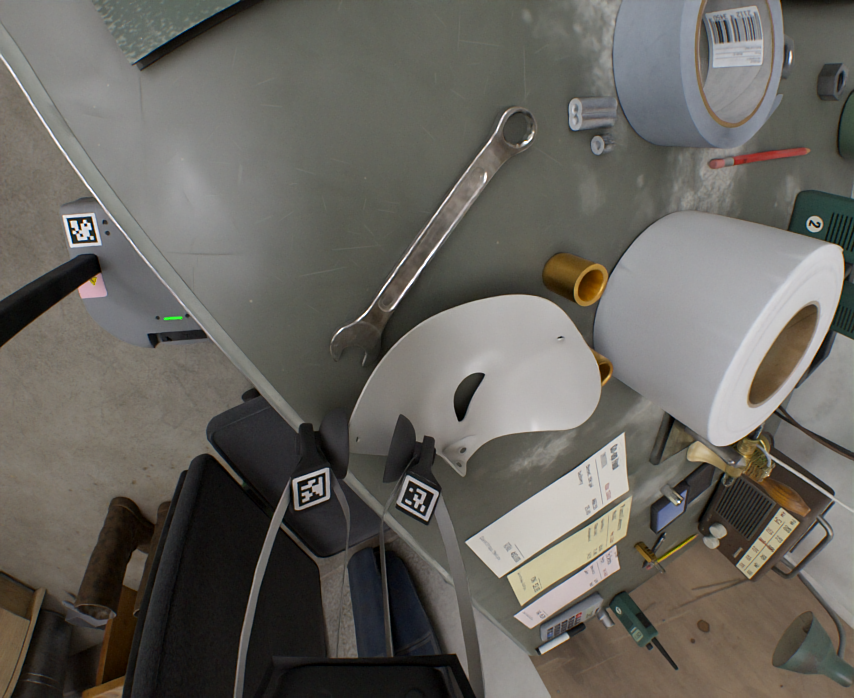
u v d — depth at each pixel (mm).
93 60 105
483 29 149
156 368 873
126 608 1137
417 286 205
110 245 586
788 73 200
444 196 182
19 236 618
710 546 664
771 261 171
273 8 120
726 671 652
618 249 245
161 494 1060
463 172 178
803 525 455
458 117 167
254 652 414
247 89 132
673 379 215
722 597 770
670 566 879
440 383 241
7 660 779
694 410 209
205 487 475
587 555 532
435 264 202
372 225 179
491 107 169
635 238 246
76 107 111
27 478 863
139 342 688
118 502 985
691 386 203
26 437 813
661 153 217
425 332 206
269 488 614
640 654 761
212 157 140
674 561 883
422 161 172
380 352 218
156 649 285
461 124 169
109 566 824
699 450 465
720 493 614
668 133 184
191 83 124
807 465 621
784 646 545
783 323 177
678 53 141
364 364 210
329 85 142
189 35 114
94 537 1043
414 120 161
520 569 460
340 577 1239
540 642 741
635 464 430
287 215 163
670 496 495
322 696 79
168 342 754
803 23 200
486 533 374
